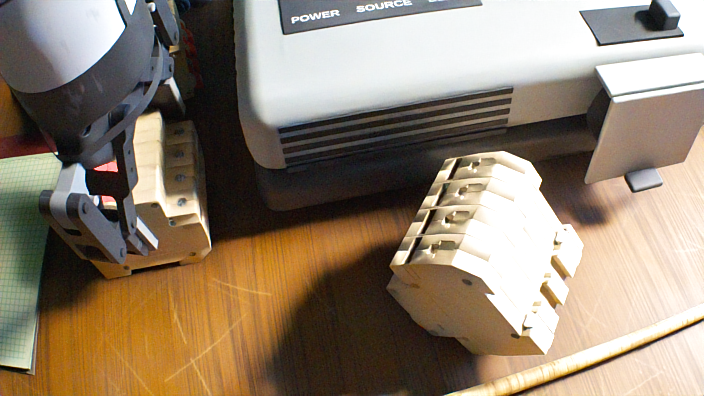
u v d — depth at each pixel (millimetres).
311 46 335
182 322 345
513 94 343
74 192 239
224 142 430
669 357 339
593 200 408
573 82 348
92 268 362
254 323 348
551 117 370
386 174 368
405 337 347
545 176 419
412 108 331
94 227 249
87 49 204
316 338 344
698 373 332
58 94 210
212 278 364
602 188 414
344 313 355
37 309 337
